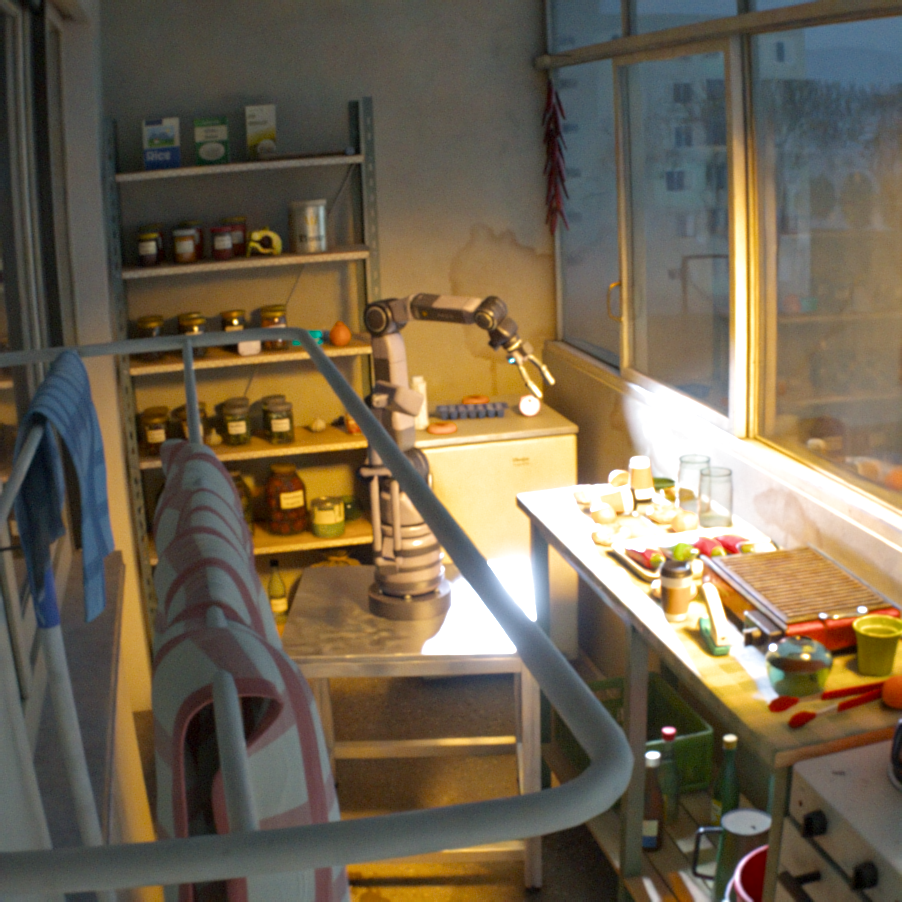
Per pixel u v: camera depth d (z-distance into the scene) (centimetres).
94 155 344.3
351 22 397.2
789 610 210.1
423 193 418.2
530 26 411.4
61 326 267.8
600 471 391.2
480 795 334.0
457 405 410.6
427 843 29.6
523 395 437.2
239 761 33.3
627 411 361.4
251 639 41.0
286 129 401.8
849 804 162.6
